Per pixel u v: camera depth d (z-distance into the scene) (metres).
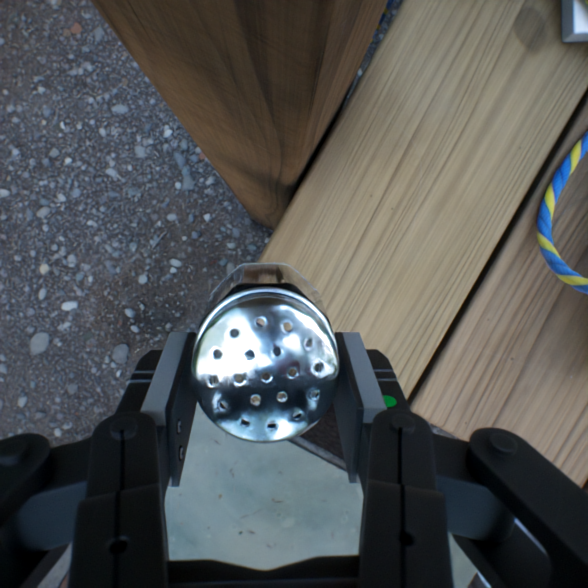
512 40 0.313
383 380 0.121
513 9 0.312
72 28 1.073
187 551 0.667
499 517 0.091
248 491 0.666
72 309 1.105
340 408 0.126
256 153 0.272
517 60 0.314
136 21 0.158
